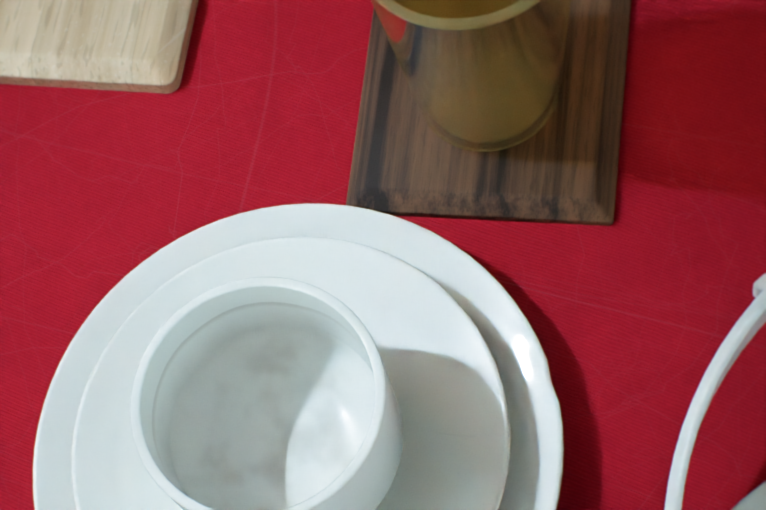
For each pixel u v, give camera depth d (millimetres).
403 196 580
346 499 488
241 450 542
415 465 535
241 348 543
